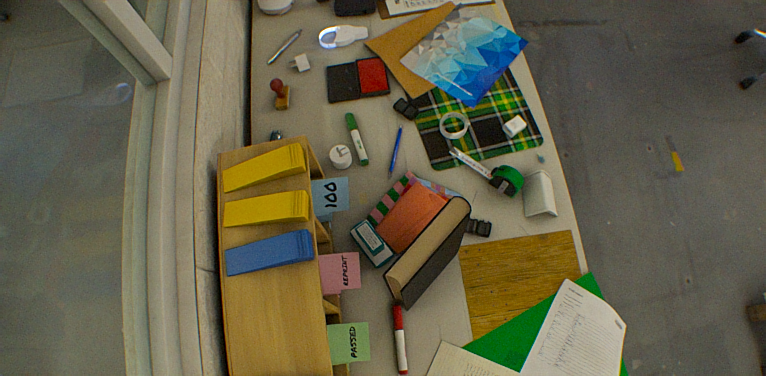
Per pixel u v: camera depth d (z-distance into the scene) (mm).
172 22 655
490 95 879
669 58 1885
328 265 764
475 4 939
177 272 601
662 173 1750
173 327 564
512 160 849
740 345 1569
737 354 1562
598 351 759
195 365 571
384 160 859
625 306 1635
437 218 588
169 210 599
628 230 1701
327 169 860
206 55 708
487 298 792
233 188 649
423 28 925
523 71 894
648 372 1573
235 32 887
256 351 602
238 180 649
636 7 1963
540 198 793
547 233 813
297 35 935
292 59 925
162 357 530
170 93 622
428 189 814
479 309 789
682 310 1617
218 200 653
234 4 886
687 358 1574
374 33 931
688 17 1941
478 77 887
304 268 624
